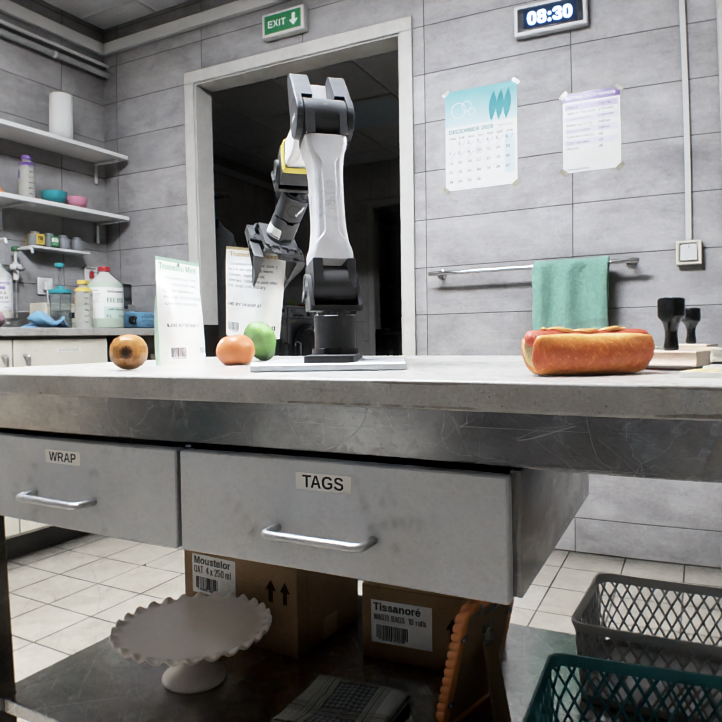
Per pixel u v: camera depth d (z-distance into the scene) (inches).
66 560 98.56
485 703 41.87
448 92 105.66
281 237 52.26
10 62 120.38
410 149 108.42
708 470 23.27
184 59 130.12
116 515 35.31
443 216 106.65
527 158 100.29
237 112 194.61
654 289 92.82
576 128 96.86
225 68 125.03
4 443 39.49
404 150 108.91
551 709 36.07
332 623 52.18
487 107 102.79
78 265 134.86
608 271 93.23
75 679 45.20
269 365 34.31
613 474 24.74
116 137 139.15
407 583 27.63
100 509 35.86
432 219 107.53
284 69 122.37
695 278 90.40
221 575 51.97
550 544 31.25
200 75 127.81
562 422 25.52
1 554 42.78
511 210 101.62
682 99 90.30
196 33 128.58
